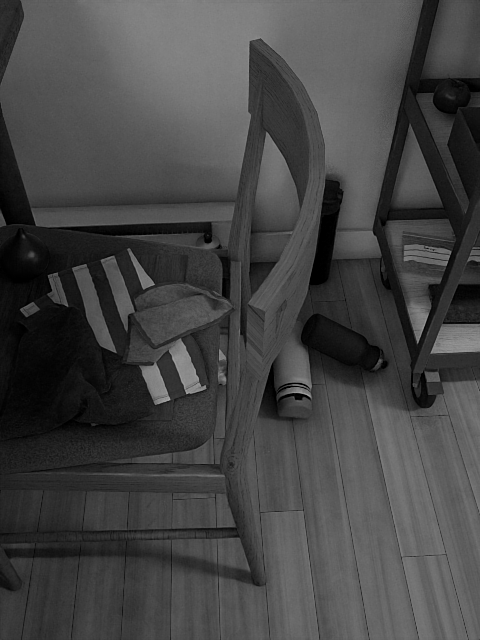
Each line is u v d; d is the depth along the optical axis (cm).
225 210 144.8
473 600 109.2
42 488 82.4
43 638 105.1
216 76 122.6
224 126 131.2
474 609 108.3
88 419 77.0
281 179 142.6
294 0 112.2
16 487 82.3
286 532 116.8
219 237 146.0
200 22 114.3
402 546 115.2
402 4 113.8
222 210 144.8
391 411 133.4
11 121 127.6
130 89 123.7
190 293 92.6
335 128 133.1
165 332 86.7
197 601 109.0
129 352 85.3
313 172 62.2
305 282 61.9
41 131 129.7
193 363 83.9
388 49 120.2
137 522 117.9
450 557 113.9
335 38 118.0
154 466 79.7
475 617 107.4
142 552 114.3
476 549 114.9
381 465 125.5
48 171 137.5
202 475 79.0
